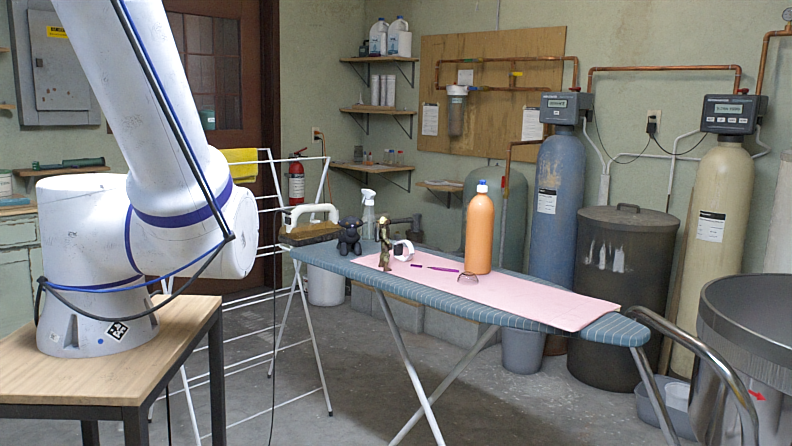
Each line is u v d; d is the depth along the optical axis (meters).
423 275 1.686
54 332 0.965
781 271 2.261
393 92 4.136
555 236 3.109
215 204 0.856
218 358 1.278
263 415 2.561
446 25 3.844
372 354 3.197
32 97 2.839
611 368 2.826
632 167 3.101
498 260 3.369
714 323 1.551
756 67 2.649
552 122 3.058
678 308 2.765
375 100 4.240
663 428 1.658
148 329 1.035
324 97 4.223
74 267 0.952
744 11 2.654
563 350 3.257
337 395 2.749
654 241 2.679
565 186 3.050
